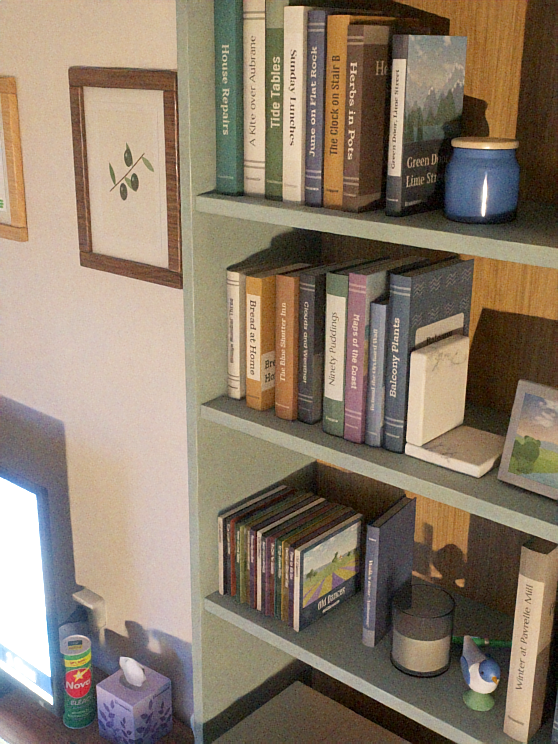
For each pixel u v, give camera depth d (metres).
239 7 1.116
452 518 1.363
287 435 1.181
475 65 1.173
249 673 1.502
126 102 1.625
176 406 1.750
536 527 0.974
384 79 1.051
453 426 1.152
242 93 1.151
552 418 1.008
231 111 1.152
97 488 1.986
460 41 1.058
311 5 1.101
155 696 1.863
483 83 1.172
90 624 2.060
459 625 1.312
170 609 1.916
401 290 1.065
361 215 1.055
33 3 1.746
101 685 1.873
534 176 1.157
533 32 1.115
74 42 1.696
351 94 1.033
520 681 1.071
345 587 1.358
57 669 1.815
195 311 1.232
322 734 1.415
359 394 1.131
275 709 1.468
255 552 1.315
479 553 1.346
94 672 2.104
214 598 1.371
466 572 1.370
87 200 1.752
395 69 1.000
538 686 1.079
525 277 1.197
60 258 1.879
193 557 1.354
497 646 1.259
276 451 1.429
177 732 1.922
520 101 1.146
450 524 1.368
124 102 1.628
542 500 1.011
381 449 1.137
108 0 1.612
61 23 1.707
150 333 1.749
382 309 1.086
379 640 1.274
